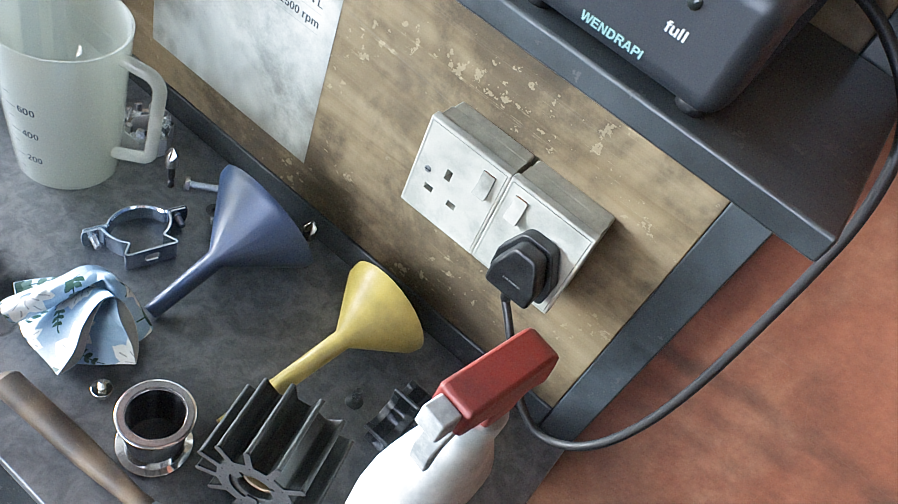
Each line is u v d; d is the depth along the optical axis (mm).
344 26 584
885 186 356
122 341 563
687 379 605
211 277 671
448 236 634
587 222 510
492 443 449
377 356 677
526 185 510
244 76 685
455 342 696
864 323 494
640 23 271
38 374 565
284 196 738
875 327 491
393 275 703
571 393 640
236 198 624
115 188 697
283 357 644
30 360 570
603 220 518
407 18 545
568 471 752
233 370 621
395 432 596
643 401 645
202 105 746
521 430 678
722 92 268
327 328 678
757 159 283
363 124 626
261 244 631
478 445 427
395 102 593
